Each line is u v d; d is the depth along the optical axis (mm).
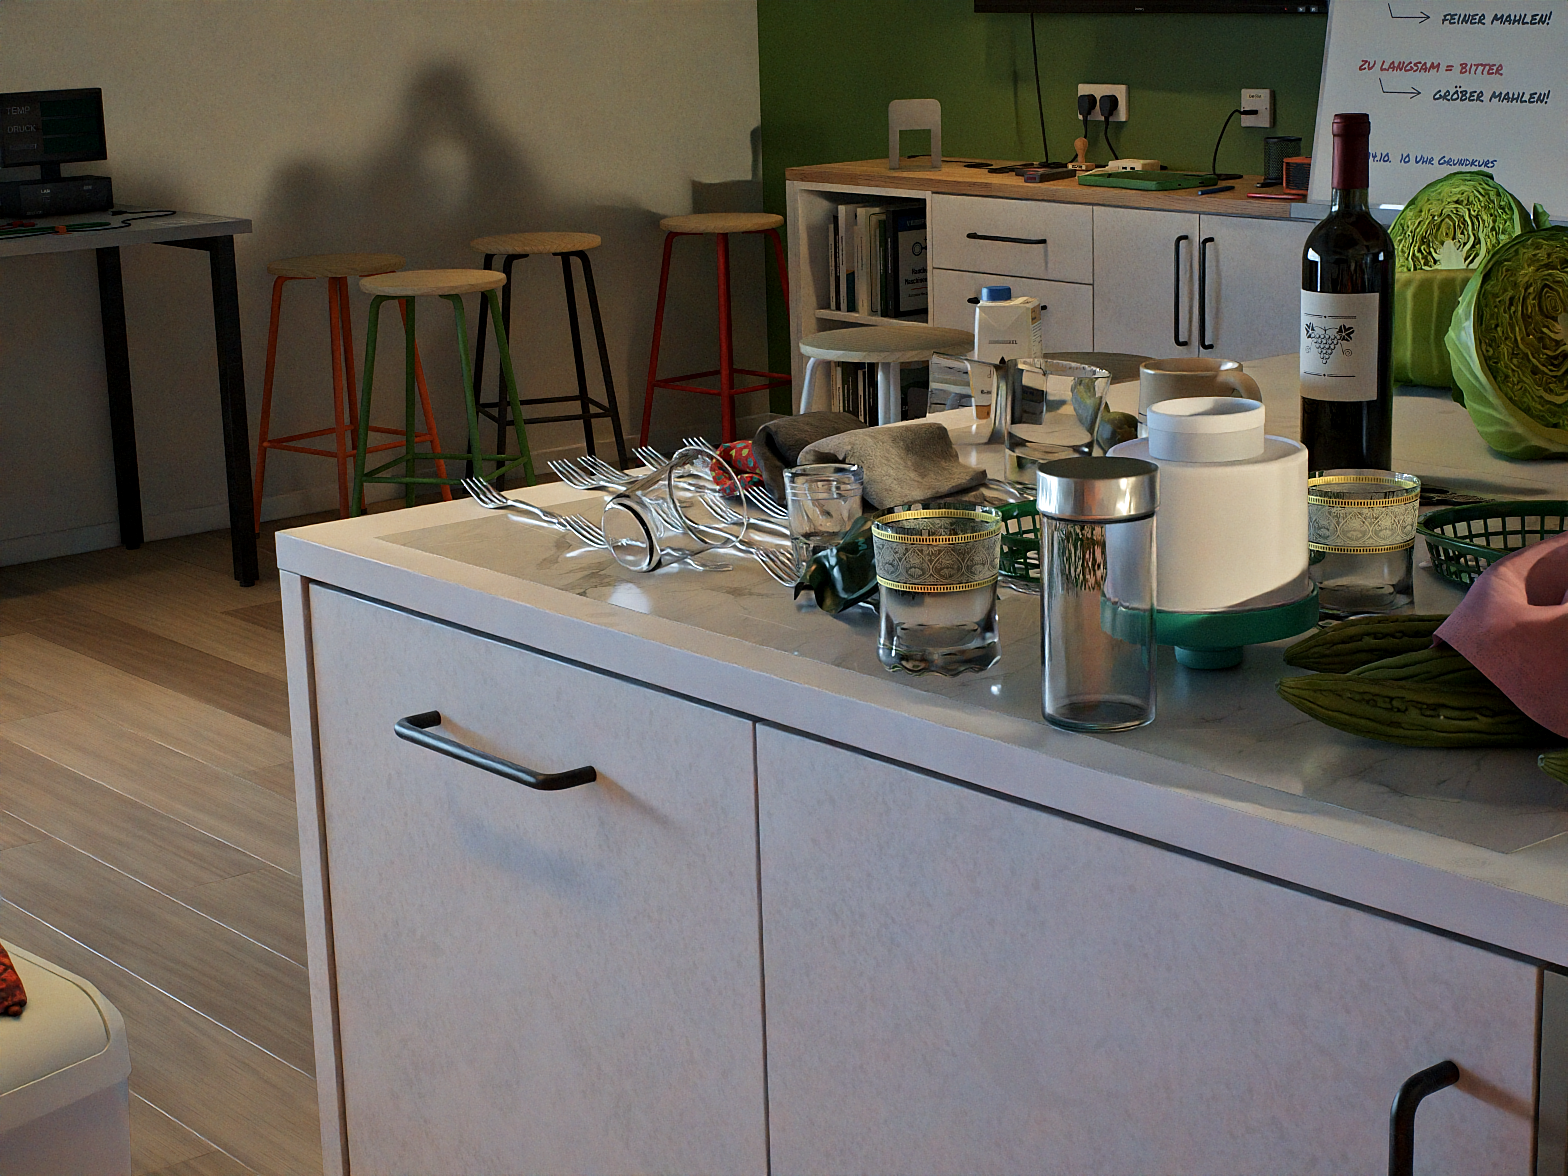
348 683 2177
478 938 2087
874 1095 1739
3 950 2521
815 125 7361
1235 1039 1484
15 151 6052
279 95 6598
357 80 6726
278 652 5482
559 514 2227
